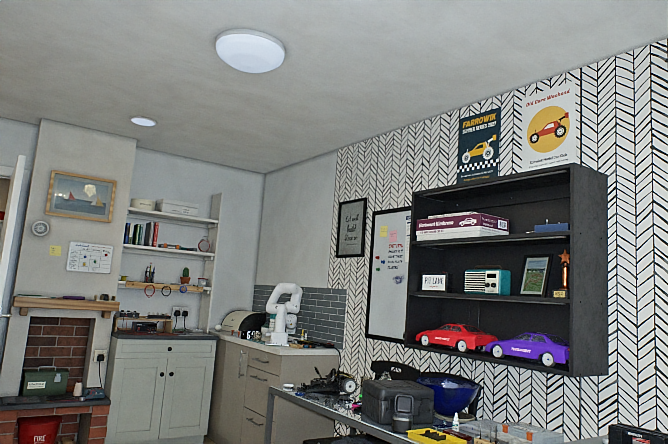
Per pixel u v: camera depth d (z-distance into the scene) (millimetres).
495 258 2711
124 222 4146
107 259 4043
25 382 3654
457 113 3098
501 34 2220
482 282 2534
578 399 2251
